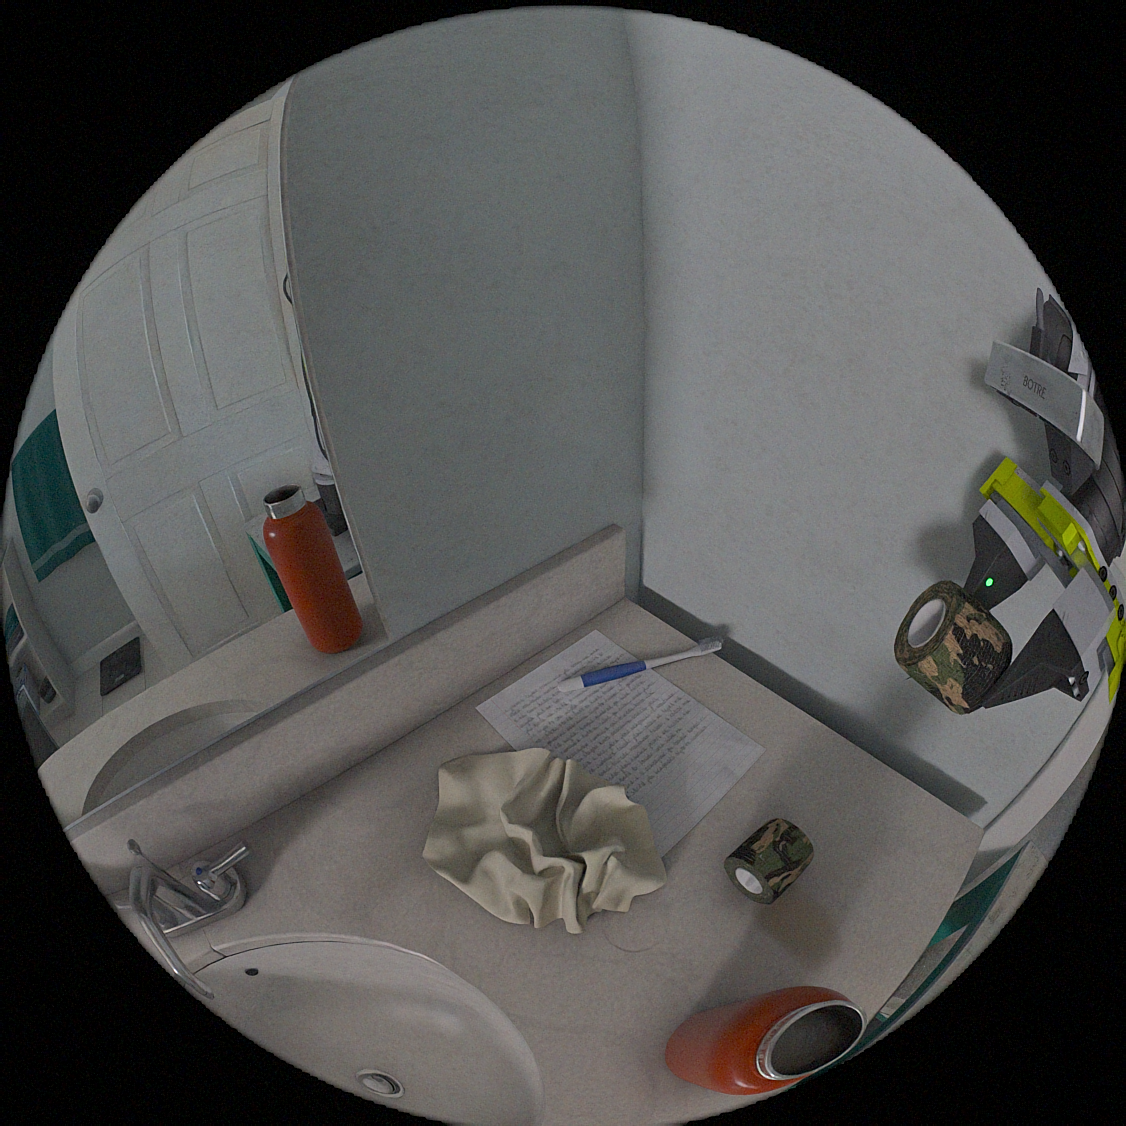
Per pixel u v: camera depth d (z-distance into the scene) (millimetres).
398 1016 348
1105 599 107
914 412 307
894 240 248
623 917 323
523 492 471
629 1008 260
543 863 325
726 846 364
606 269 411
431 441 382
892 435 331
